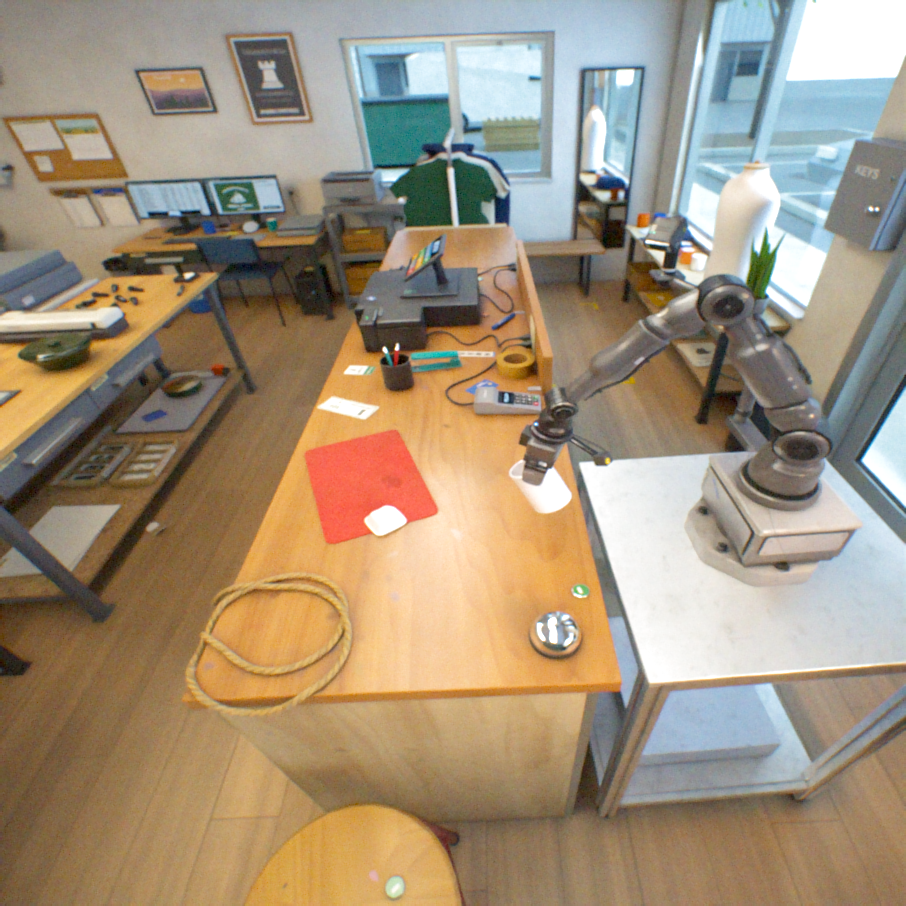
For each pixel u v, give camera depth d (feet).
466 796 4.026
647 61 11.879
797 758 4.509
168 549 7.313
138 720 5.385
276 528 3.580
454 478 3.956
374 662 2.752
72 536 6.745
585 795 4.714
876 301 6.156
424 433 4.445
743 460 3.225
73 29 11.148
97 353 6.738
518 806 4.282
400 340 5.620
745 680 2.689
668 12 11.284
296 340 12.801
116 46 11.375
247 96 12.070
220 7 10.989
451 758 3.394
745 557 2.942
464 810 4.314
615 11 11.246
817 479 2.791
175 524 7.715
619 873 4.256
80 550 6.541
